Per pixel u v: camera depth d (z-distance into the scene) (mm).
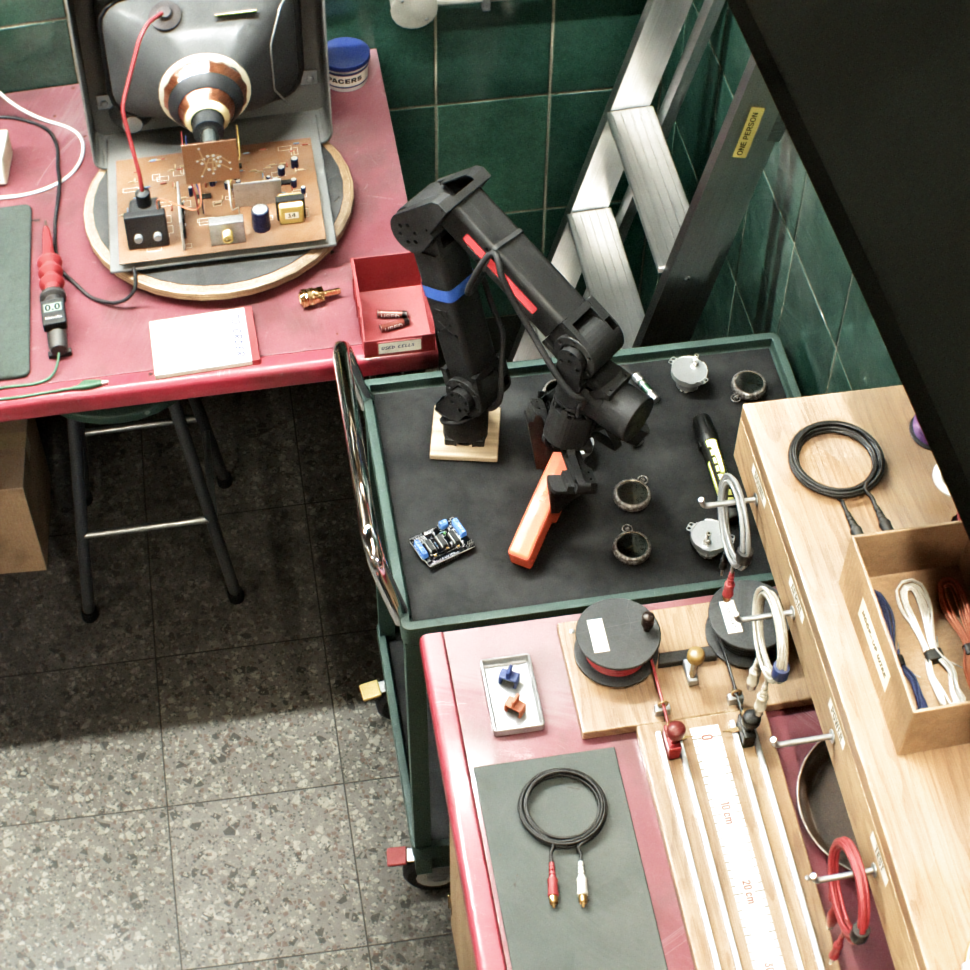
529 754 2054
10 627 3170
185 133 2726
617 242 2879
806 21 552
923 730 1596
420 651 2168
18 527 3145
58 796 2958
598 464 2411
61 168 2747
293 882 2872
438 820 2722
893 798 1598
